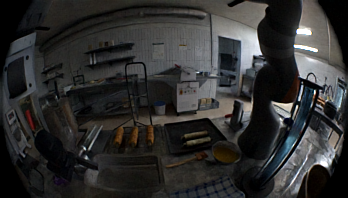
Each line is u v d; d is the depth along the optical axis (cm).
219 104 305.4
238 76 335.4
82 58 214.3
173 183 33.7
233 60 435.6
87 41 201.2
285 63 19.1
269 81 31.2
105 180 30.5
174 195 28.3
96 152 43.7
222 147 47.2
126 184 31.1
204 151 47.7
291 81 21.3
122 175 34.9
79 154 30.9
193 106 249.2
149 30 232.5
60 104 21.6
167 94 304.8
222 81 484.1
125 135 61.2
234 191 25.7
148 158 40.6
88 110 230.6
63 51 183.8
